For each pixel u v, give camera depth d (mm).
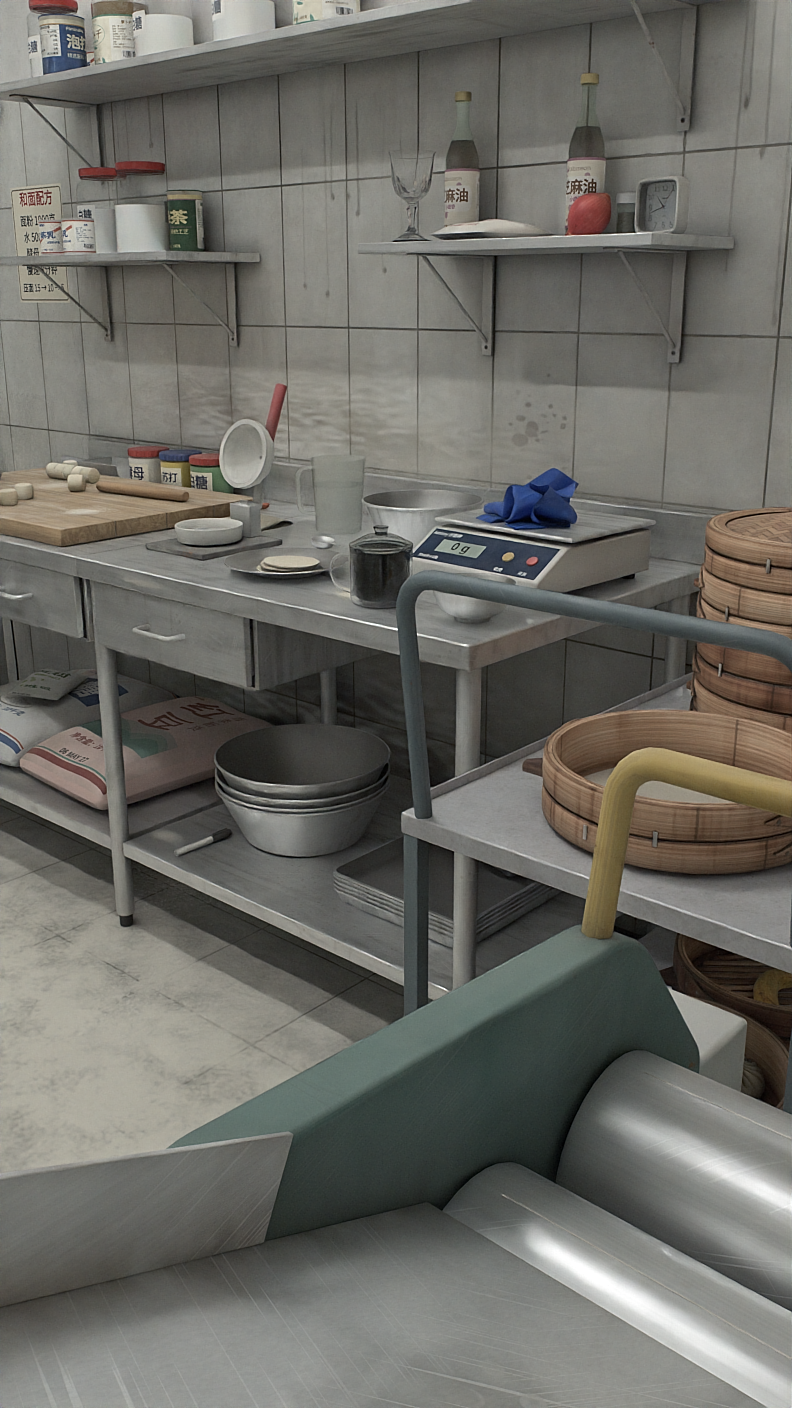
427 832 1615
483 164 2394
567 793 1514
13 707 3037
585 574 2026
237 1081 2103
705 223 2127
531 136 2311
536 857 1507
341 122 2601
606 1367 416
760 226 2066
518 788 1717
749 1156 554
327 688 2935
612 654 2461
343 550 2395
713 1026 840
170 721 2946
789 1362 443
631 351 2278
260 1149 425
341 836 2463
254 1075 2119
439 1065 505
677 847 1435
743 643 1205
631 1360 426
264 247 2833
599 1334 439
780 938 1317
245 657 2103
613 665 2466
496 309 2453
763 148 2032
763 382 2125
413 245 2206
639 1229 525
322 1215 466
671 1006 664
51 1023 2272
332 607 1962
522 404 2464
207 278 2983
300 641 2178
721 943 1353
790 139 2000
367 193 2599
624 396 2309
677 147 2129
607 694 2492
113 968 2460
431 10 2074
